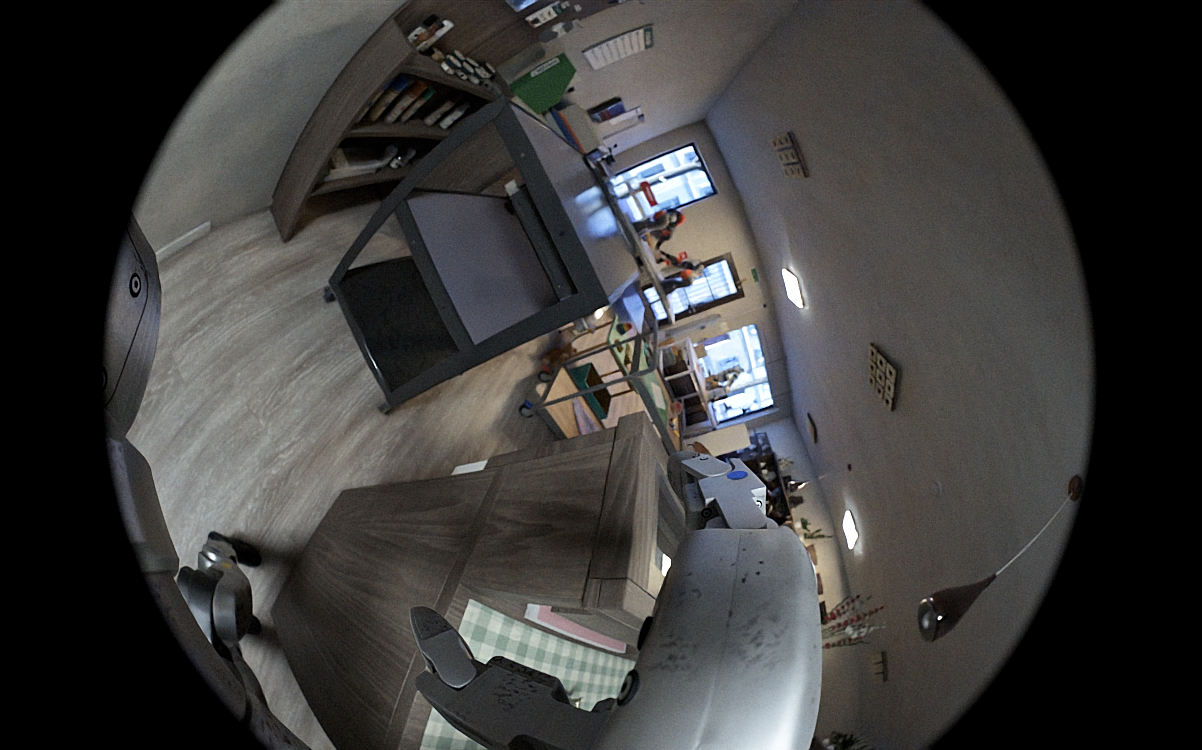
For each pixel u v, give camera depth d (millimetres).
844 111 973
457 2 337
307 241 823
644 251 3799
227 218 418
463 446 1426
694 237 5232
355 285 890
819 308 3151
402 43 336
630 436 380
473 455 1466
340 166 680
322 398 832
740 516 76
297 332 771
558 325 682
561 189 619
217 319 441
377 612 285
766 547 55
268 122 282
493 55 729
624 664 498
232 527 361
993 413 612
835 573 3618
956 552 806
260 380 601
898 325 1517
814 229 2403
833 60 705
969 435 833
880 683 1212
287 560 501
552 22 638
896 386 1694
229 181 307
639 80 1623
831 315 2835
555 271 685
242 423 507
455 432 1408
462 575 305
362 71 368
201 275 355
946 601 273
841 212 1740
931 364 1192
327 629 268
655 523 322
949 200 582
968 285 673
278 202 606
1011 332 425
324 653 218
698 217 5002
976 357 726
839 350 2899
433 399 1344
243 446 492
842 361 2891
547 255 672
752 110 2171
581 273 624
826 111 1142
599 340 3598
